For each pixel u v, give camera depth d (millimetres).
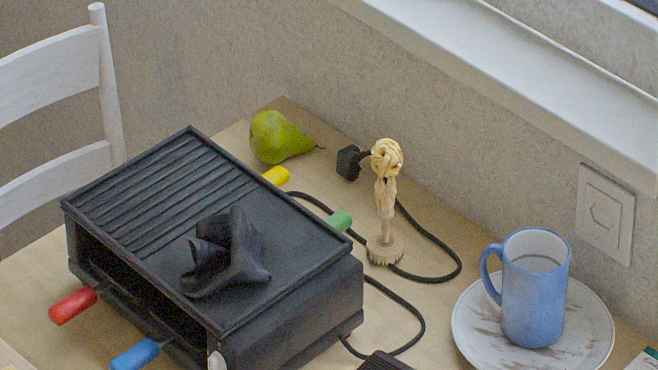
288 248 2116
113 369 2034
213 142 2274
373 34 2382
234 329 2010
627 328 2162
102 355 2129
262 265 2092
